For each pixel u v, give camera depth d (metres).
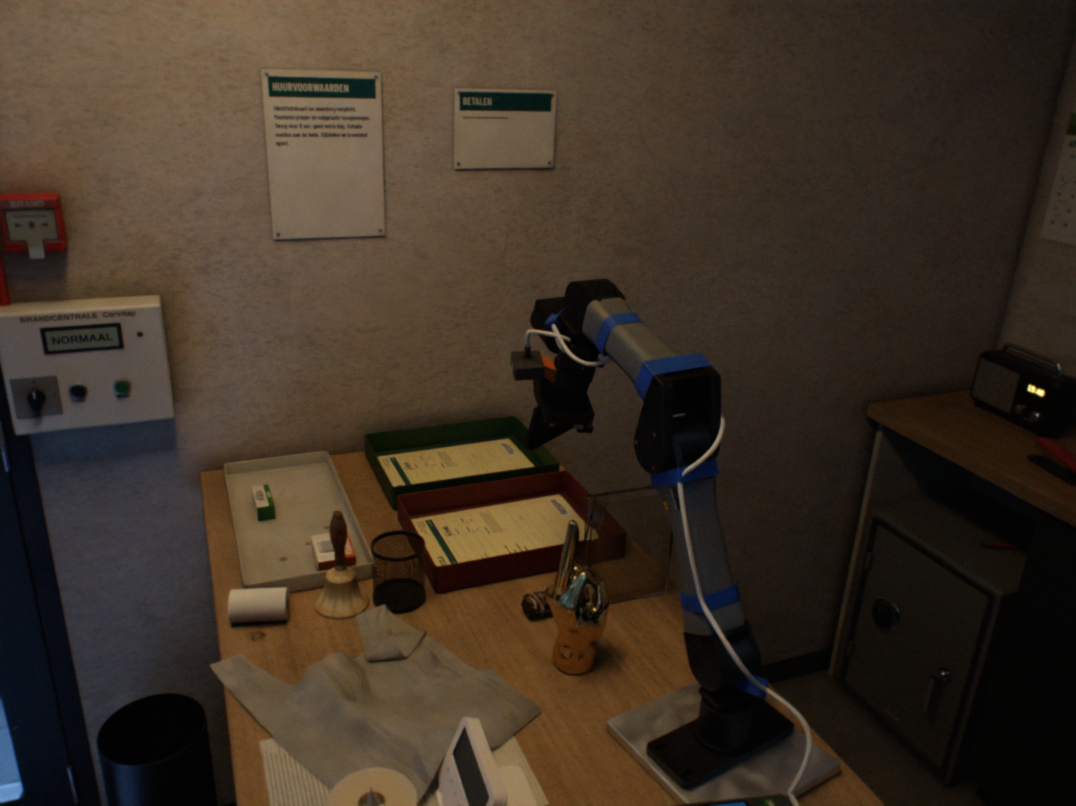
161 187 1.531
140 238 1.548
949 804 2.240
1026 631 1.995
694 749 1.054
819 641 2.661
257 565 1.426
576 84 1.744
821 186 2.056
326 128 1.594
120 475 1.686
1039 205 2.313
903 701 2.406
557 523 1.582
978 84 2.121
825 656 2.699
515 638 1.280
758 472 2.312
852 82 1.984
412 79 1.623
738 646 1.034
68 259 1.517
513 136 1.730
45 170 1.456
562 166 1.796
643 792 1.022
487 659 1.233
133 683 1.855
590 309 1.150
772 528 2.408
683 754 1.046
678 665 1.237
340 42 1.554
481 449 1.865
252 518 1.564
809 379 2.261
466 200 1.746
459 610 1.338
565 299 1.220
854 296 2.216
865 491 2.459
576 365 1.231
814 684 2.651
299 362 1.737
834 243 2.131
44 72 1.407
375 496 1.664
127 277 1.563
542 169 1.782
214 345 1.663
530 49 1.685
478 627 1.301
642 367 1.037
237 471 1.715
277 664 1.207
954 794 2.271
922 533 2.319
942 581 2.231
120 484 1.692
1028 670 2.001
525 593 1.386
